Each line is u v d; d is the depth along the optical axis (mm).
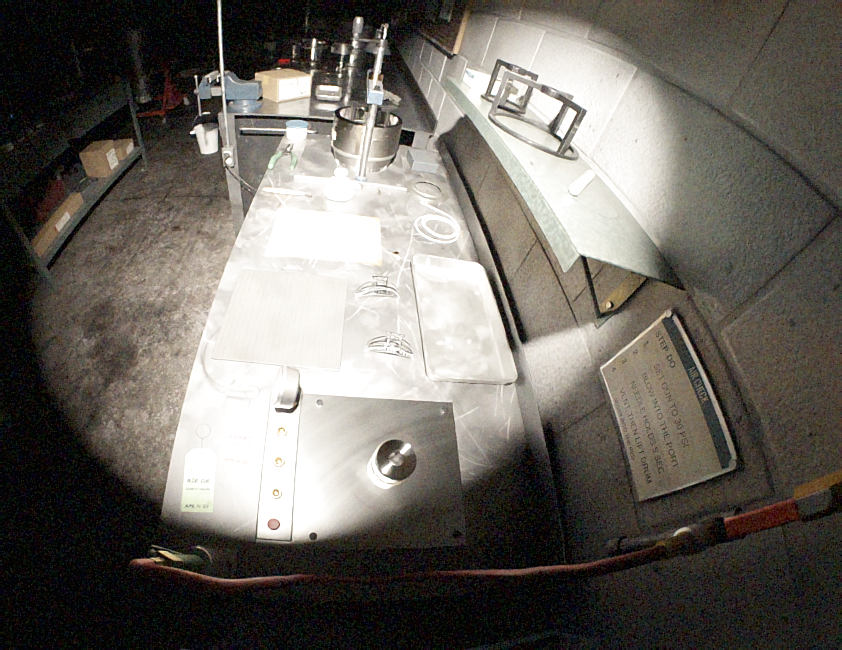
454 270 868
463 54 1022
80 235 1936
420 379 682
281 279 754
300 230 859
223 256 1991
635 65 319
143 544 1136
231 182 1635
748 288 230
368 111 821
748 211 215
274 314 700
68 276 1734
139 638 940
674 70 254
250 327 675
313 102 1463
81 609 928
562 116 483
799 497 136
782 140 150
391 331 732
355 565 489
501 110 545
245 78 4279
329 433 574
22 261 1460
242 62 4970
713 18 160
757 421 220
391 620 843
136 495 1228
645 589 321
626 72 338
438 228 967
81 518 1116
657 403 358
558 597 488
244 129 1332
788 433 182
